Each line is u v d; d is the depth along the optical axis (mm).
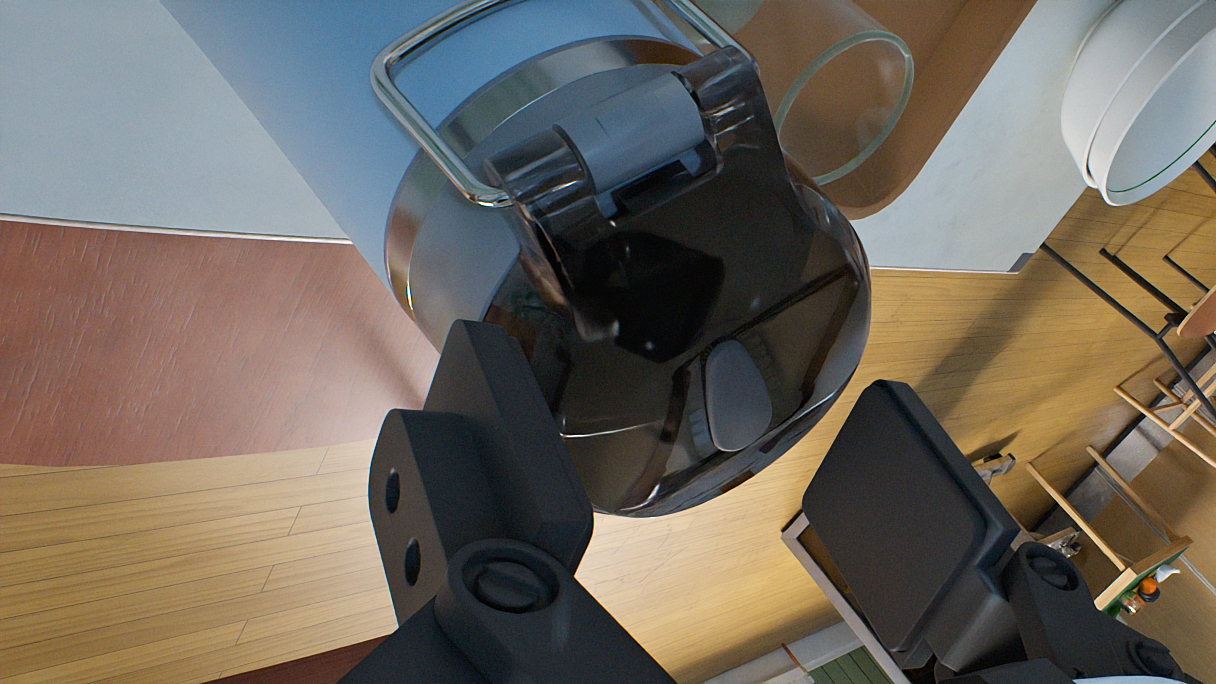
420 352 974
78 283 726
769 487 2998
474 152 181
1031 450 4682
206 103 371
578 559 121
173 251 747
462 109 182
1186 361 5373
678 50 202
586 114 164
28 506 1431
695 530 2886
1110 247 3344
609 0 200
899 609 171
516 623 103
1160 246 3669
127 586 1648
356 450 1736
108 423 822
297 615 1984
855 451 182
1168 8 656
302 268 824
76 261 714
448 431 129
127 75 351
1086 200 2928
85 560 1558
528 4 191
